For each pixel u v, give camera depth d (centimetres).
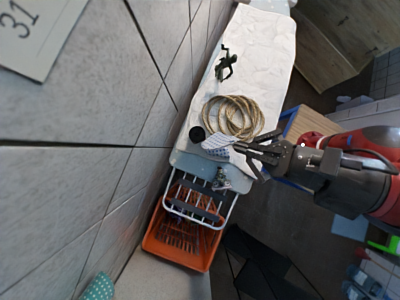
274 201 124.8
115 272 45.5
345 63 99.4
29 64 6.6
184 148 42.9
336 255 119.1
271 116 43.2
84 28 8.6
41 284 12.9
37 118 8.1
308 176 17.9
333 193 16.1
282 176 21.7
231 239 116.7
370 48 98.4
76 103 10.3
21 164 8.0
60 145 10.4
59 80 8.5
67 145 11.0
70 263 17.1
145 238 65.7
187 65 34.9
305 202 124.5
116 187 22.9
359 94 135.5
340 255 119.0
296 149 20.2
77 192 14.0
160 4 15.0
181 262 64.5
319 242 120.6
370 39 94.9
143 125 24.0
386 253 115.2
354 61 114.2
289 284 77.7
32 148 8.4
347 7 93.8
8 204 8.0
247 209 124.2
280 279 78.1
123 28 11.7
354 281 115.9
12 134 7.1
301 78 137.2
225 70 45.6
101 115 13.4
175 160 42.8
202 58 49.3
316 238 121.0
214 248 65.1
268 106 43.8
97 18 9.2
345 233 120.7
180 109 47.4
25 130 7.6
